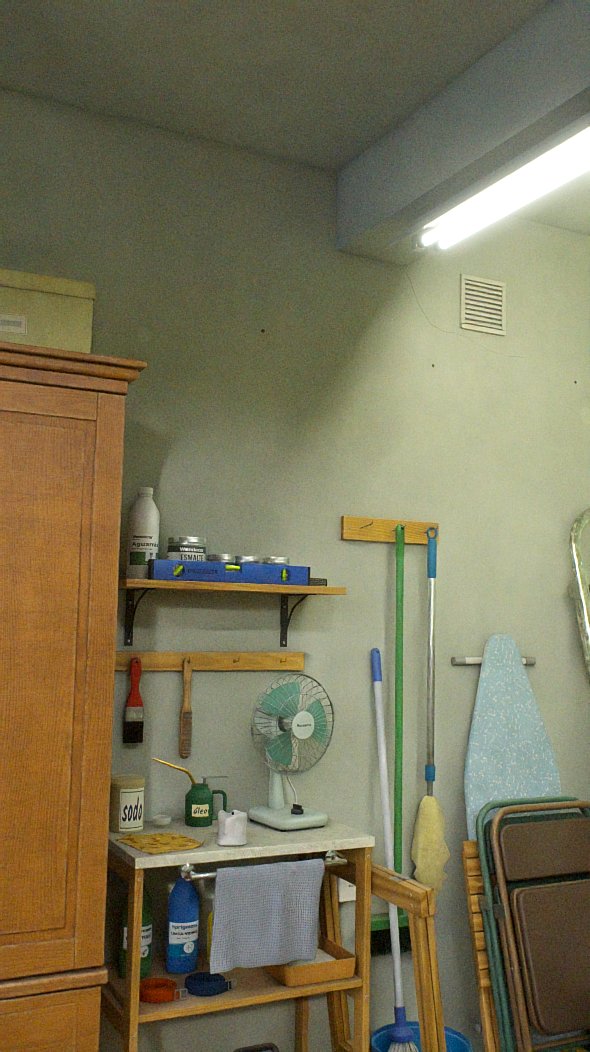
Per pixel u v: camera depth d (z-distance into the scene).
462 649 3.127
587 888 2.824
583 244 3.488
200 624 2.740
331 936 2.742
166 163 2.799
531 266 3.374
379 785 2.955
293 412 2.921
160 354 2.748
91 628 2.086
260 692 2.806
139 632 2.661
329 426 2.972
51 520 2.067
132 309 2.721
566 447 3.382
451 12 2.238
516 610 3.234
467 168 2.456
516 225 3.358
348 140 2.846
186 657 2.678
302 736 2.597
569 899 2.785
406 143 2.702
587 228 3.439
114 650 2.104
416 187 2.643
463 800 3.085
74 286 2.231
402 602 2.957
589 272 3.491
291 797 2.824
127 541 2.665
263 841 2.416
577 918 2.775
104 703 2.086
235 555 2.803
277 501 2.875
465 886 2.867
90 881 2.045
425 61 2.436
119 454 2.141
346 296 3.033
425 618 3.073
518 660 3.136
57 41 2.386
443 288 3.200
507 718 3.069
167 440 2.738
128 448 2.686
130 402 2.698
